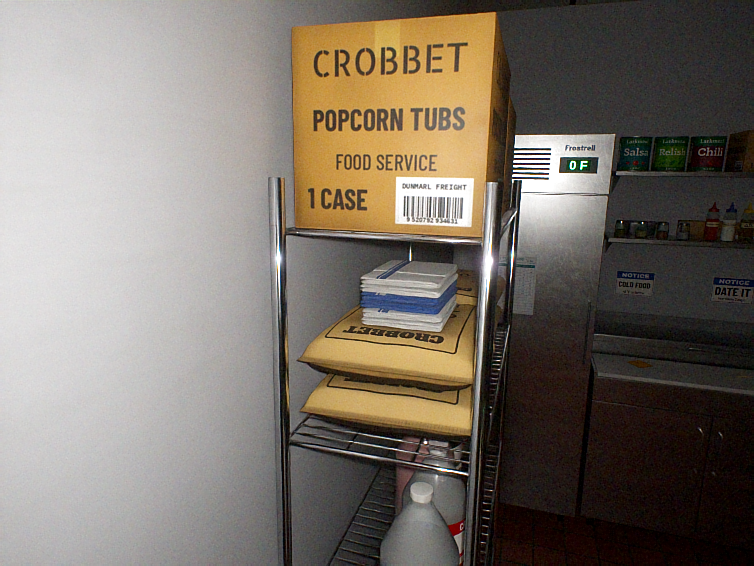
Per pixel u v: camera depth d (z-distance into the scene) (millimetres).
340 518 1223
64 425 460
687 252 2879
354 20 1068
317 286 984
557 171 2260
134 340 534
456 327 910
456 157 713
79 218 459
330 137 761
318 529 1088
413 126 722
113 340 507
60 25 428
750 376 2373
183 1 568
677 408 2323
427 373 806
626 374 2384
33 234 418
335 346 860
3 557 416
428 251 2026
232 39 660
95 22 461
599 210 2241
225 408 708
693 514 2396
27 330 420
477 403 716
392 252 1499
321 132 763
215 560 714
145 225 536
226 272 685
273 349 801
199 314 636
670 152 2602
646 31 2737
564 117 2930
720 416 2277
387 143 737
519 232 2357
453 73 693
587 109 2888
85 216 465
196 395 642
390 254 1480
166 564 613
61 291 447
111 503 521
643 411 2372
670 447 2368
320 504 1088
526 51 2923
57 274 442
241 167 701
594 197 2237
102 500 510
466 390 867
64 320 452
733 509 2340
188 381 625
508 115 1076
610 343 2659
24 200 409
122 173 502
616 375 2382
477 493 742
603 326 2731
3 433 407
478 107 692
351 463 1273
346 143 755
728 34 2638
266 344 806
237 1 665
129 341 527
